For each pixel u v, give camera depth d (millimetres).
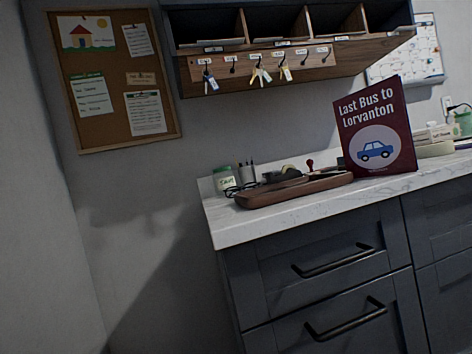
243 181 841
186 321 885
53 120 788
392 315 395
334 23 814
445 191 418
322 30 842
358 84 1094
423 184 368
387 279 383
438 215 424
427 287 403
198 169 905
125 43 836
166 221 873
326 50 704
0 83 595
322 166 1016
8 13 693
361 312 370
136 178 849
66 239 718
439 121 1215
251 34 767
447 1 1242
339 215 363
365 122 435
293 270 334
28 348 497
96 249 814
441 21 1229
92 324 750
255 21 705
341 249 373
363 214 374
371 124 428
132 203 844
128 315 836
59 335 595
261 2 633
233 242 291
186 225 890
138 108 842
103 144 813
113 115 823
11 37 681
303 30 714
